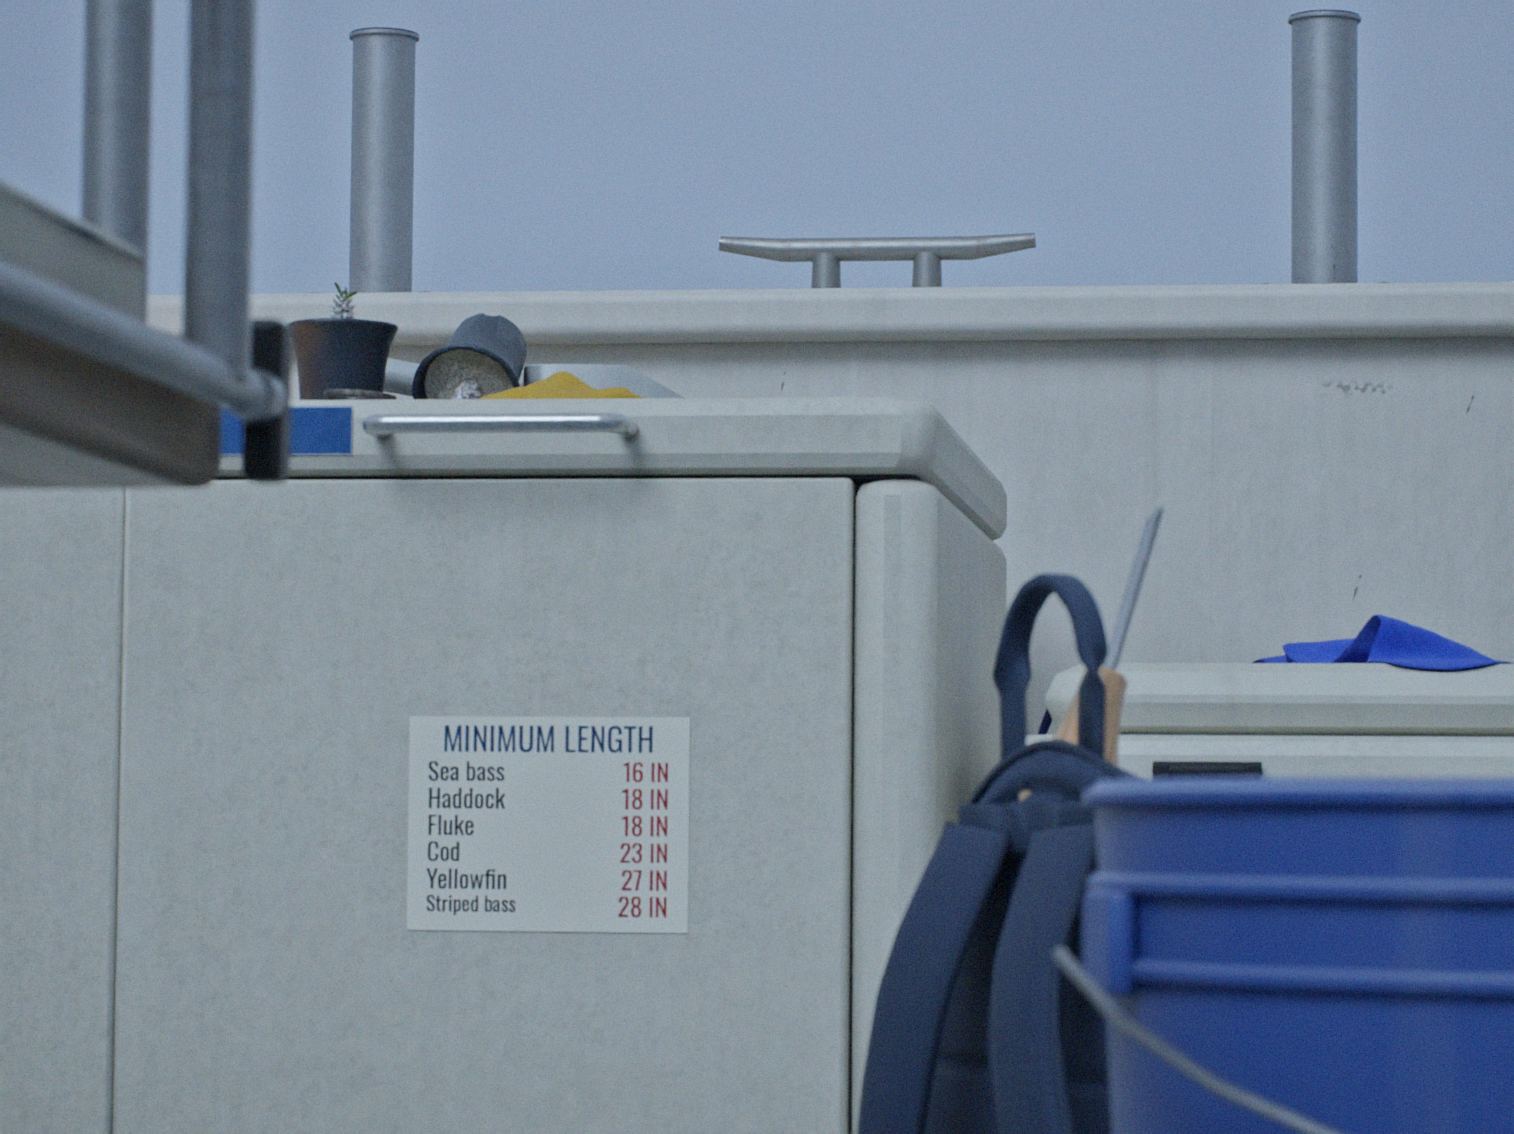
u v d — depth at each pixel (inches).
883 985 66.45
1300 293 118.90
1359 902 42.56
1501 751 92.81
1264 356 120.06
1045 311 119.84
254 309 123.10
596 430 93.11
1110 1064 47.13
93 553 96.36
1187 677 94.80
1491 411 119.05
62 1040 95.64
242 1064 95.02
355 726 95.21
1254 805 43.41
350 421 95.53
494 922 94.42
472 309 122.19
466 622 95.02
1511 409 118.98
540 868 94.36
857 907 93.63
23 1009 95.82
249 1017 95.07
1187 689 94.66
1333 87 122.53
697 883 93.86
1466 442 119.09
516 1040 94.18
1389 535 119.21
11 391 44.56
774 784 93.78
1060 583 64.06
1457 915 41.98
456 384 106.94
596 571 94.69
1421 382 119.39
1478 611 118.71
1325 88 122.52
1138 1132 45.66
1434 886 41.97
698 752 94.07
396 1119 94.43
